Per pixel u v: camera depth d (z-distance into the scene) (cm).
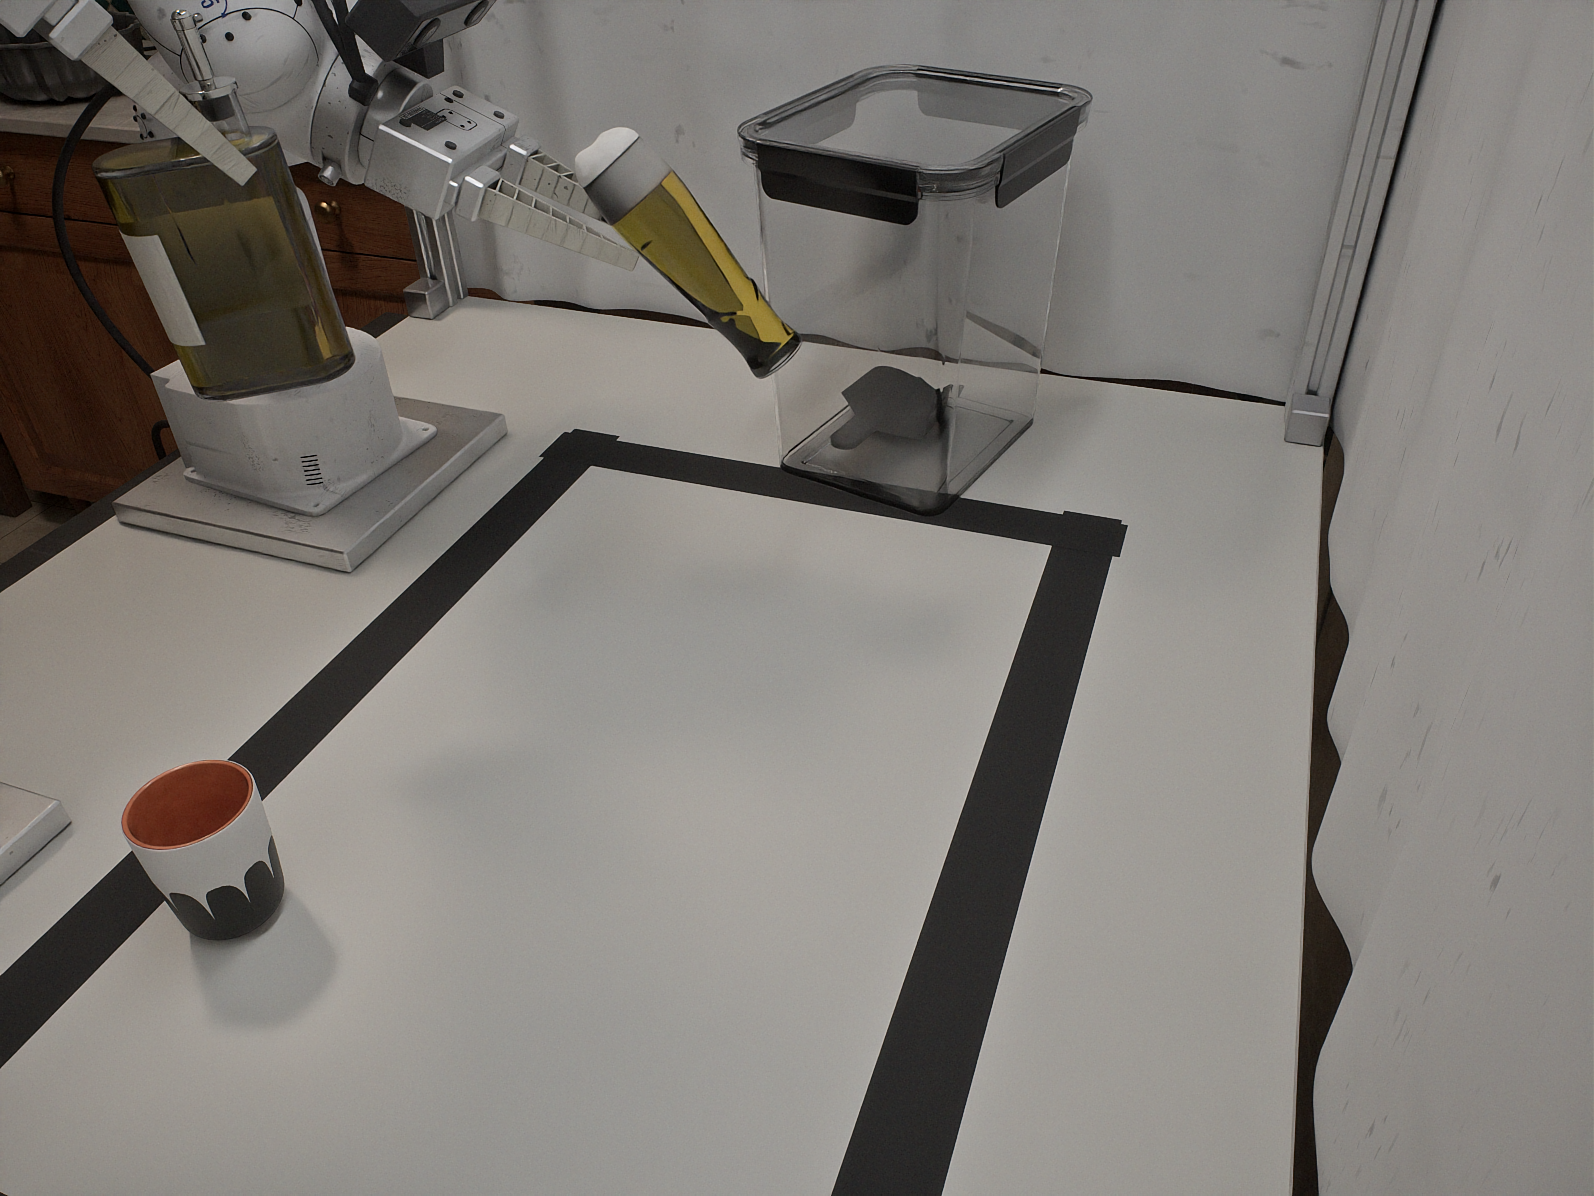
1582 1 42.6
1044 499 84.5
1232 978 53.0
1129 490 85.2
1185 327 95.5
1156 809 61.0
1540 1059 27.9
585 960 54.6
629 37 97.9
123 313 206.9
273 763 65.3
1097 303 95.5
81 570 80.5
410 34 57.1
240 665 72.1
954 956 54.3
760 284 105.5
